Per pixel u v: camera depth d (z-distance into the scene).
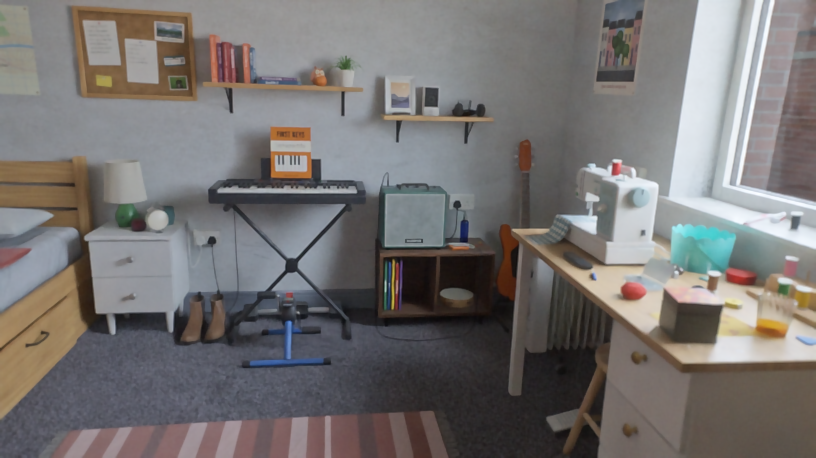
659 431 1.418
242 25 3.024
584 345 2.800
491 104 3.295
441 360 2.844
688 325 1.363
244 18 3.017
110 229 2.967
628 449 1.562
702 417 1.326
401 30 3.133
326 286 3.428
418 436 2.212
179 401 2.424
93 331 3.064
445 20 3.151
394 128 3.255
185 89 3.049
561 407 2.462
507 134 3.350
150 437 2.169
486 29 3.191
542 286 2.685
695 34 2.216
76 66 2.971
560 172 3.445
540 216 3.500
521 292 2.421
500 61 3.243
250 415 2.332
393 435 2.214
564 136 3.388
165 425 2.244
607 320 2.881
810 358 1.316
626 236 1.921
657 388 1.423
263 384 2.571
